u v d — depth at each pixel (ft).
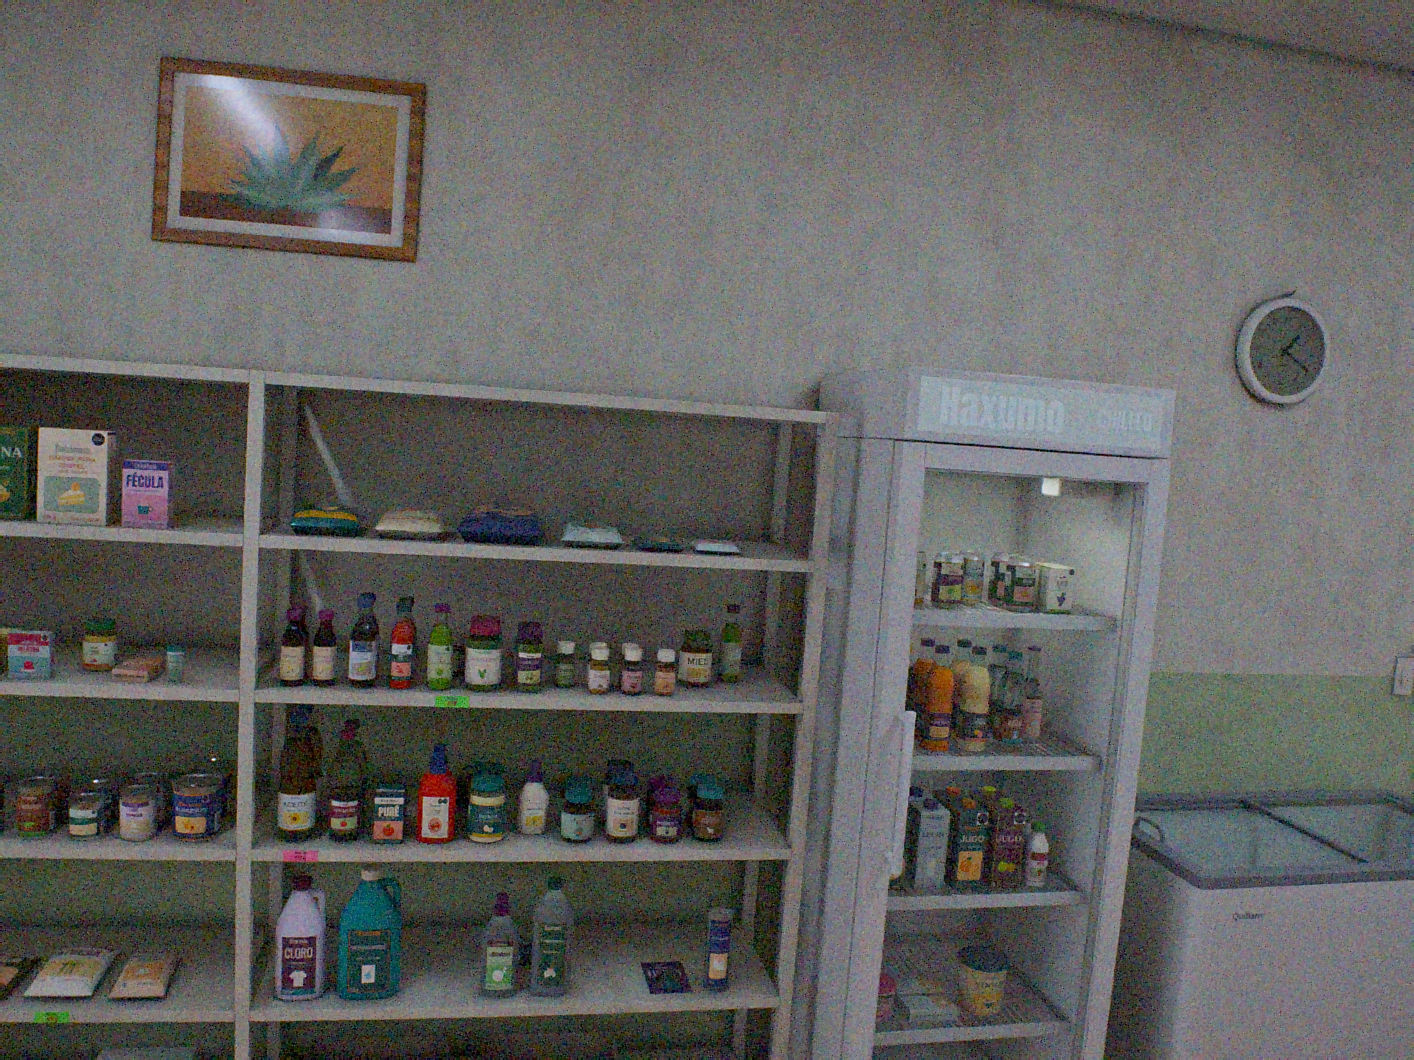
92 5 7.773
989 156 9.223
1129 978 8.661
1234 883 7.940
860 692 7.684
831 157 8.959
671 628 9.070
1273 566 10.150
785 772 9.386
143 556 8.213
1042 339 9.473
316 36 8.101
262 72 8.021
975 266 9.290
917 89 9.046
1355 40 9.362
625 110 8.601
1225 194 9.693
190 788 7.236
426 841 7.583
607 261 8.686
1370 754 10.583
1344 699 10.456
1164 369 9.732
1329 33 9.274
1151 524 7.546
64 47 7.764
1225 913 7.950
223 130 8.026
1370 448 10.246
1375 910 8.231
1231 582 10.075
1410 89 9.980
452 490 8.620
